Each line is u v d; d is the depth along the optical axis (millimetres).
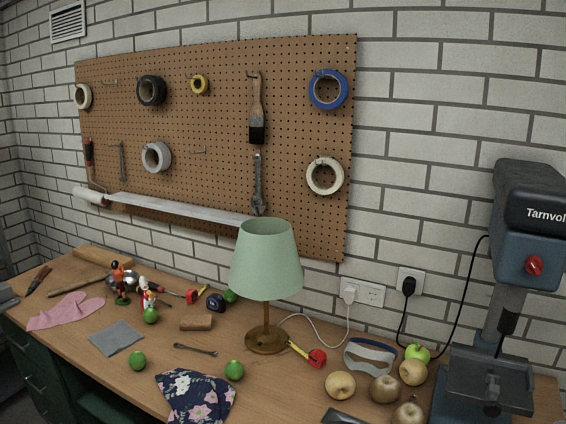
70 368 1345
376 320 1221
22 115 1902
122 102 1439
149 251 1675
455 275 1046
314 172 1122
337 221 1152
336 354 1146
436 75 909
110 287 1453
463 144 930
